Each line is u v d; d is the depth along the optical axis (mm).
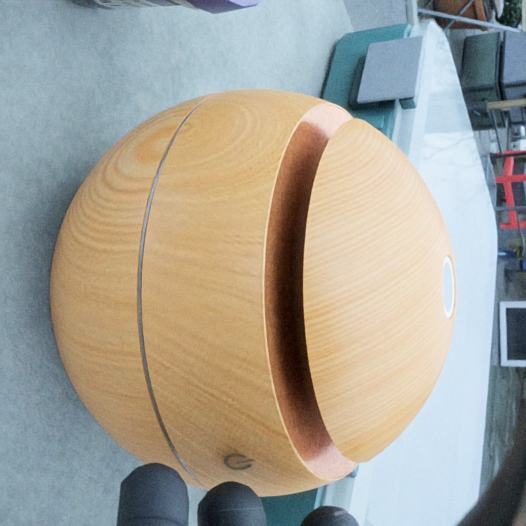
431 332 152
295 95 172
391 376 146
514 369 6158
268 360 137
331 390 140
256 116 158
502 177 5441
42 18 189
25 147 181
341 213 144
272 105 163
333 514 139
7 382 170
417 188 162
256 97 167
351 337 140
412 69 323
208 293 138
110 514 199
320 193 145
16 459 170
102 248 152
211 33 269
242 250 139
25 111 182
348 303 139
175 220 144
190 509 234
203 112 163
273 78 314
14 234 176
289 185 152
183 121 163
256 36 302
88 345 153
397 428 157
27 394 175
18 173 178
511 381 5970
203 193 145
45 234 185
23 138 181
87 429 194
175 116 167
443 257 159
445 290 169
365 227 145
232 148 150
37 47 187
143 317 143
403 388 149
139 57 227
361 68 346
